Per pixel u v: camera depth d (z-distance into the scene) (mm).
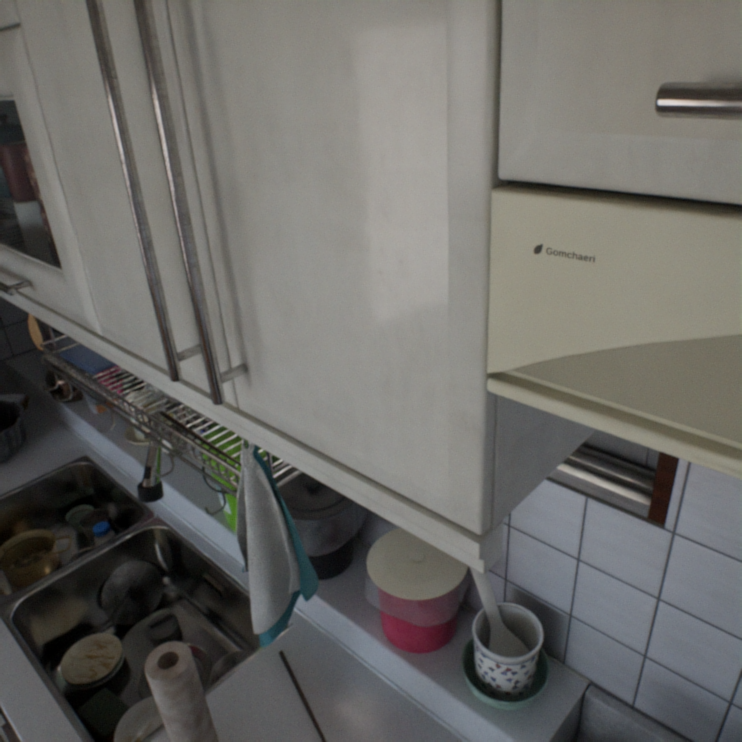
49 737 936
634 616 788
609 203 283
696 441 301
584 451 830
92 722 1121
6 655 1077
